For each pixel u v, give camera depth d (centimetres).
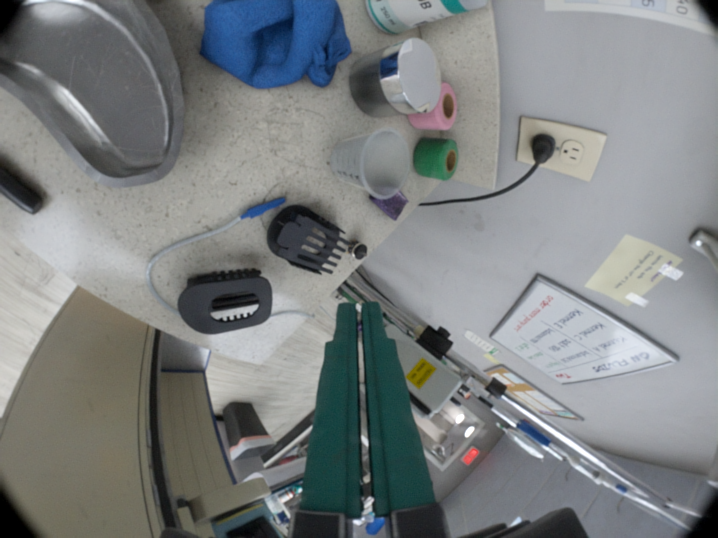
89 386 11.9
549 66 10.0
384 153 18.1
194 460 43.6
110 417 11.7
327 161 17.9
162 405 54.6
